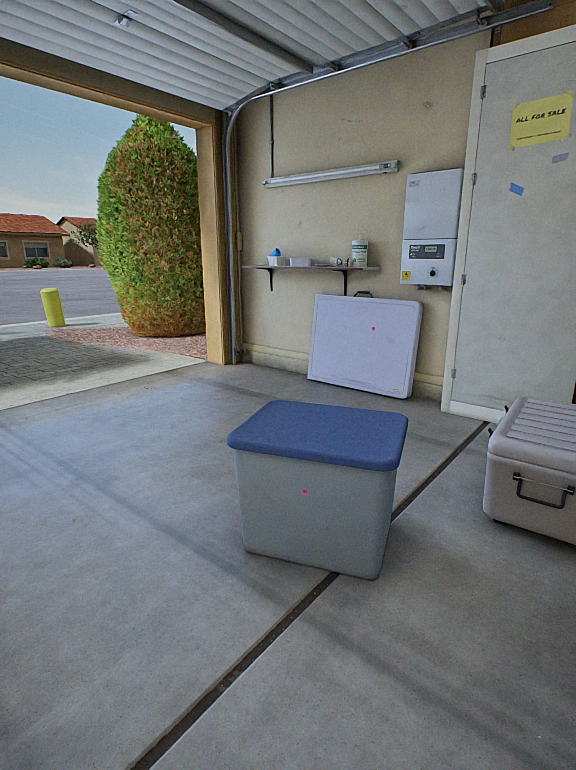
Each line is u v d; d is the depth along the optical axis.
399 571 1.478
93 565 1.507
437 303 3.082
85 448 2.421
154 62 2.783
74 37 2.448
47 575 1.460
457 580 1.436
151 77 2.945
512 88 2.348
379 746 0.951
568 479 1.497
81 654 1.171
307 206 3.591
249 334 4.332
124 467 2.203
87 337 5.702
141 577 1.451
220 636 1.226
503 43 2.407
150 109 3.282
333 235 3.494
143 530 1.699
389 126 3.032
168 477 2.104
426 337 3.186
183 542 1.627
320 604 1.338
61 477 2.105
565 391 2.493
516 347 2.607
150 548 1.594
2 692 1.069
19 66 2.564
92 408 3.054
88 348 5.037
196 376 3.859
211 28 2.469
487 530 1.697
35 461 2.268
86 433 2.625
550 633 1.235
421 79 2.838
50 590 1.395
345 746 0.951
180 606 1.331
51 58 2.684
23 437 2.567
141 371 4.027
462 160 2.786
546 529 1.583
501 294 2.597
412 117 2.923
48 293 6.349
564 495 1.502
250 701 1.047
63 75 2.751
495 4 2.243
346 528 1.397
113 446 2.446
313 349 3.677
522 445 1.570
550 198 2.345
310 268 3.364
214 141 3.722
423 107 2.866
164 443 2.484
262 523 1.505
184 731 0.988
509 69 2.339
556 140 2.276
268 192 3.812
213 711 1.024
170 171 5.074
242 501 1.506
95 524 1.737
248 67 2.979
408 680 1.099
